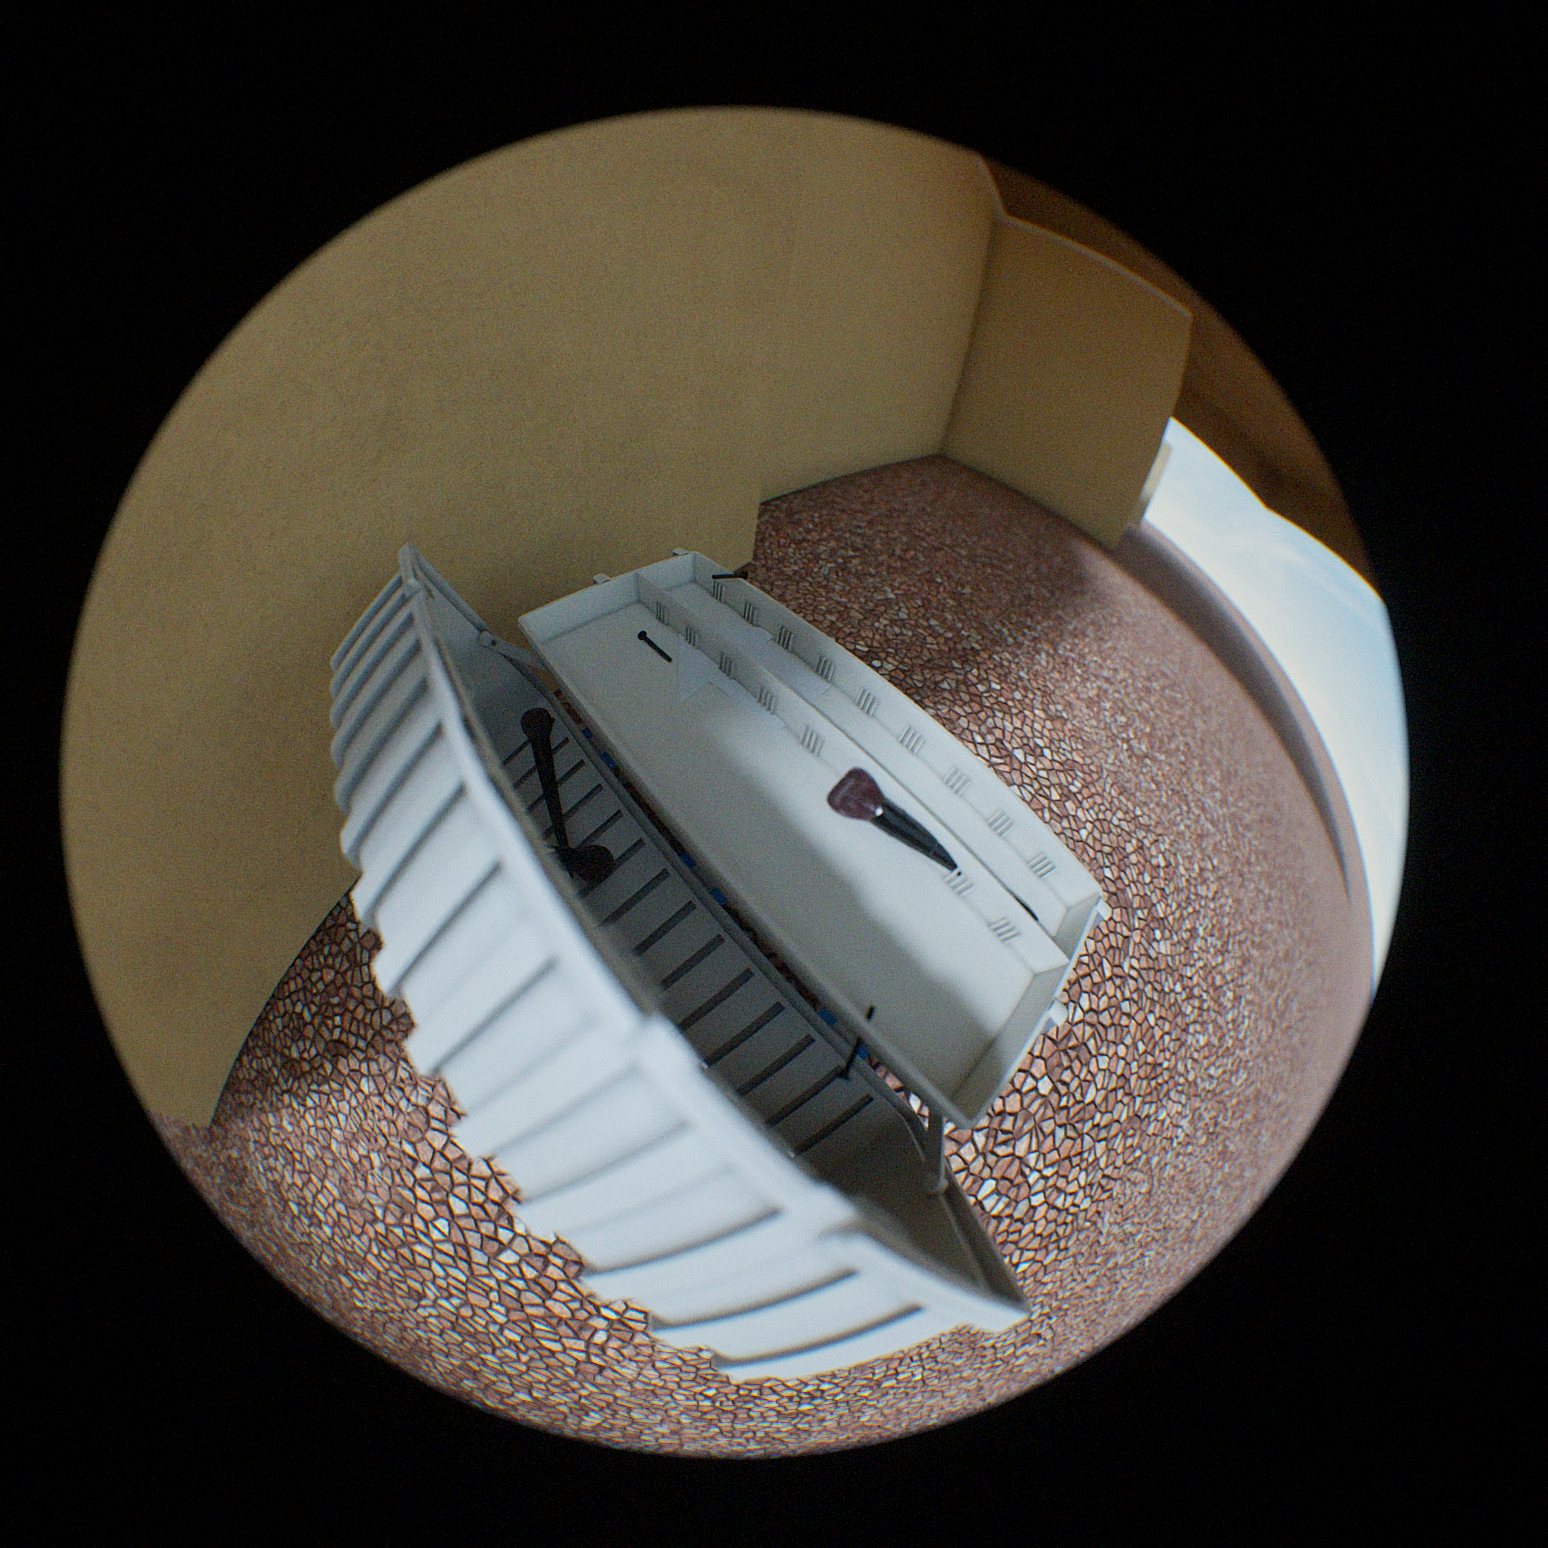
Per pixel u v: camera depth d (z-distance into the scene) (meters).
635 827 0.345
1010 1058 0.159
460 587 0.352
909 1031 0.194
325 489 0.163
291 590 0.186
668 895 0.320
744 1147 0.070
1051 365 1.226
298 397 0.078
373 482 0.200
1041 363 1.265
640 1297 0.058
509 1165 0.082
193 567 0.078
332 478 0.162
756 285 0.308
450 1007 0.097
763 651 0.347
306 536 0.173
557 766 0.380
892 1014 0.199
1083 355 0.982
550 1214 0.070
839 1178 0.195
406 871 0.123
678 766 0.278
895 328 0.881
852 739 0.304
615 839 0.344
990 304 1.091
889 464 1.721
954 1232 0.087
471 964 0.105
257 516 0.117
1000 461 2.077
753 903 0.197
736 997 0.283
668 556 0.613
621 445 0.399
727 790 0.271
